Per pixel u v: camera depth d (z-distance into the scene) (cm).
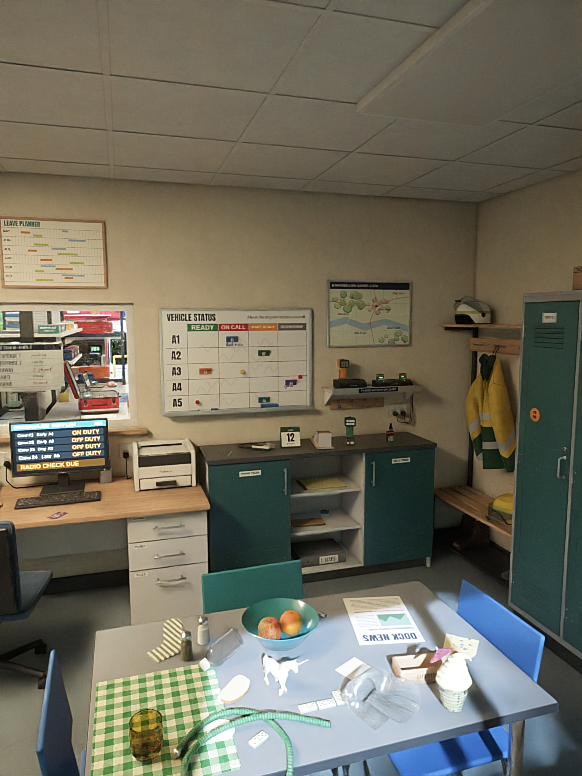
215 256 359.1
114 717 141.9
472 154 287.4
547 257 345.7
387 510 371.8
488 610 188.5
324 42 170.8
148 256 347.1
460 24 153.4
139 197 341.6
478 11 146.9
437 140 265.7
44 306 337.3
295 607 185.5
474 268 415.4
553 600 283.7
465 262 412.6
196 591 310.5
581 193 318.6
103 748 131.7
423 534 382.3
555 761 218.6
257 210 363.5
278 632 172.2
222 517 339.0
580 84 202.3
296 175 330.2
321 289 382.5
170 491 325.7
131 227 342.2
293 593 217.1
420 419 416.9
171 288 353.4
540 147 277.2
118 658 166.7
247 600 211.2
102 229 336.3
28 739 230.9
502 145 273.8
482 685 153.9
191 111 227.4
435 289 407.9
